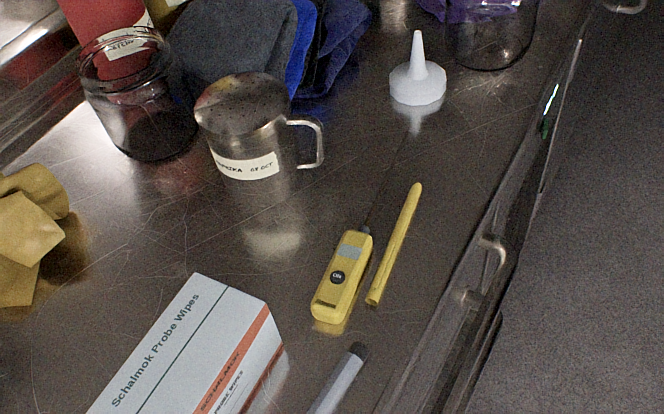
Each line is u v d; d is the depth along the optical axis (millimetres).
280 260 436
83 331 416
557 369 1224
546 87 529
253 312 341
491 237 584
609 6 1094
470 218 440
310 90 556
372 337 386
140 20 530
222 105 414
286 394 367
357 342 371
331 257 432
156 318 416
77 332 416
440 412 477
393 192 466
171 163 520
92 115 580
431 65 541
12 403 386
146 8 594
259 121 403
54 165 537
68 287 443
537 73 540
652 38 1898
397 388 368
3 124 558
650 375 1193
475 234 438
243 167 430
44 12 627
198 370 321
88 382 389
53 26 605
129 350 401
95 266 453
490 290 548
